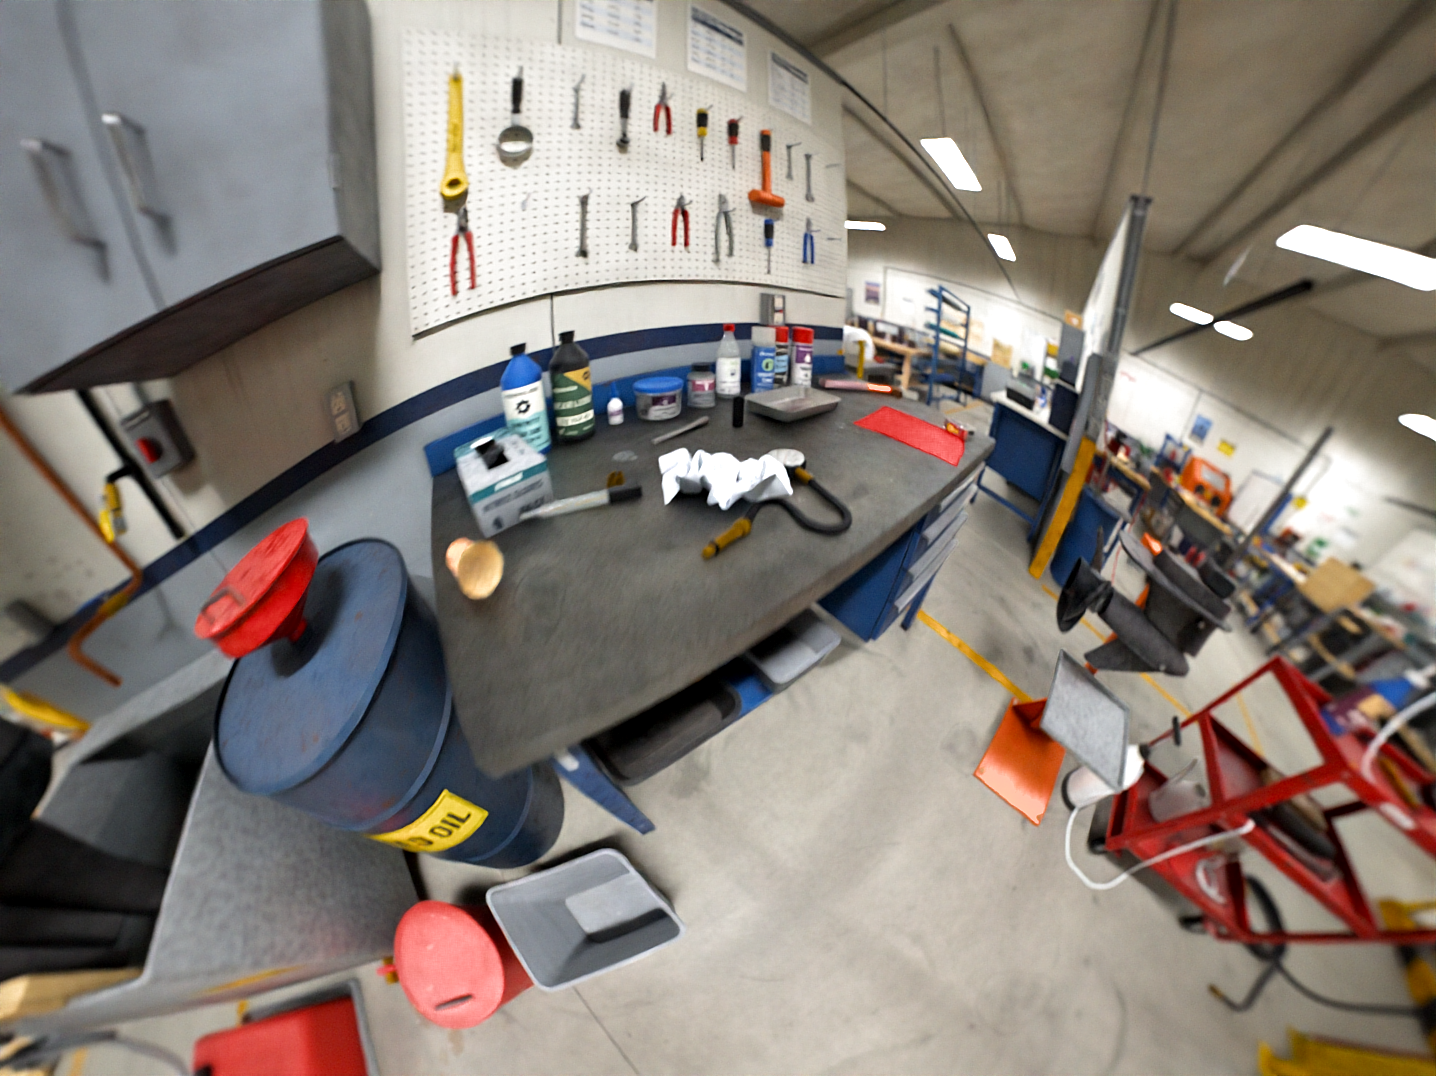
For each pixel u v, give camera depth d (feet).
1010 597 5.095
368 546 1.722
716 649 1.161
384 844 1.426
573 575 1.390
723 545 1.477
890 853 2.327
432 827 1.149
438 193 0.939
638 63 0.797
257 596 0.570
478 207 1.203
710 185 2.007
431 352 1.713
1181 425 5.831
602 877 2.062
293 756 0.539
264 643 0.617
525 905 1.441
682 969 1.444
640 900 2.093
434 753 1.273
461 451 1.813
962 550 6.183
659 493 1.848
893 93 3.352
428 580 2.540
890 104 3.942
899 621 4.917
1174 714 1.873
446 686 1.607
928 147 3.893
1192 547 4.304
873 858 2.327
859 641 4.691
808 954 1.513
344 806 0.672
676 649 1.139
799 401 2.999
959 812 2.486
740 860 2.519
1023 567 5.722
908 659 4.379
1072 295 8.906
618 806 1.855
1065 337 5.801
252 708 0.571
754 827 2.828
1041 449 5.440
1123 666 1.526
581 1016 0.875
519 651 1.095
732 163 1.902
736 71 1.080
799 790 3.141
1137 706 2.425
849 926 1.706
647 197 1.856
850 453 2.274
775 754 3.516
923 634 4.688
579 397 2.214
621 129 1.234
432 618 1.890
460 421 2.165
